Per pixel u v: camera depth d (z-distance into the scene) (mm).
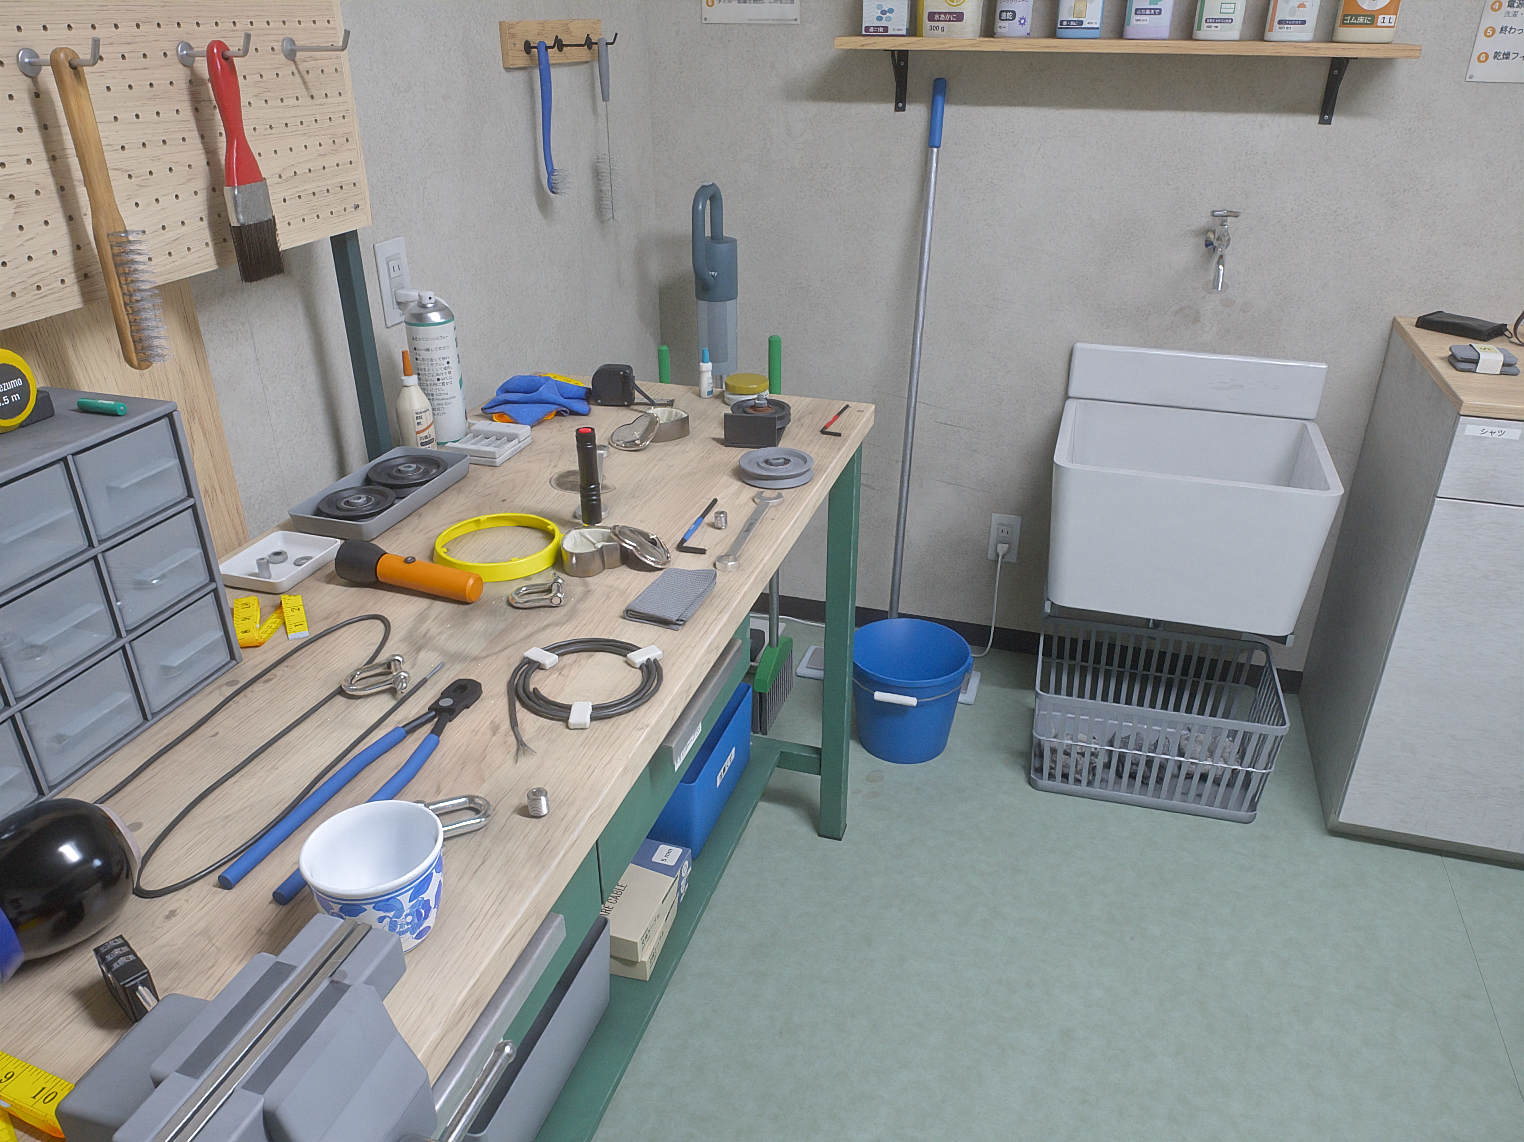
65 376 1062
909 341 2443
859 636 2349
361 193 1322
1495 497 1715
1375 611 1986
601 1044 1459
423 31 1597
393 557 1170
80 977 707
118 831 729
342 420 1545
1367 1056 1655
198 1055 508
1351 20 1854
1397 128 1998
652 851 1677
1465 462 1705
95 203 930
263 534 1305
